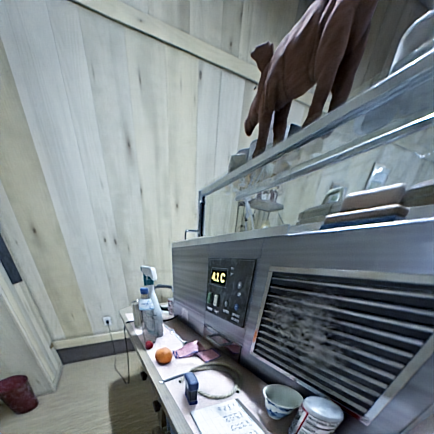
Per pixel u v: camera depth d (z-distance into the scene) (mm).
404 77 288
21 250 1543
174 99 1465
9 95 1166
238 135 1753
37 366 1541
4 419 1426
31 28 1086
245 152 728
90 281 1860
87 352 2193
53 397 1647
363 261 273
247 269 480
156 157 1595
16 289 1448
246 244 469
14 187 1360
